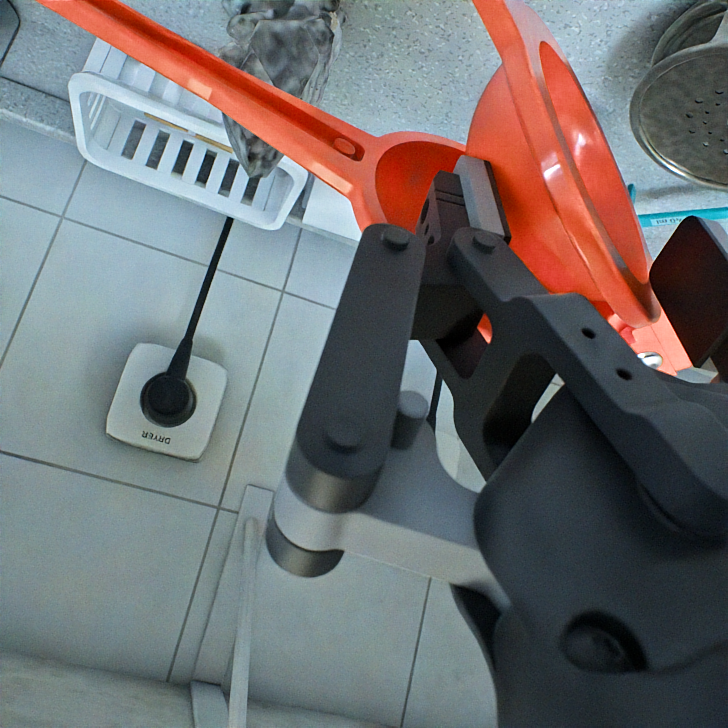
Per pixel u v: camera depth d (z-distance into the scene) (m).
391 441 0.090
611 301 0.149
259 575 0.538
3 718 0.351
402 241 0.113
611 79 0.369
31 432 0.512
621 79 0.367
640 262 0.188
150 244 0.570
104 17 0.164
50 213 0.551
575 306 0.106
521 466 0.087
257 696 0.518
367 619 0.555
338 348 0.091
